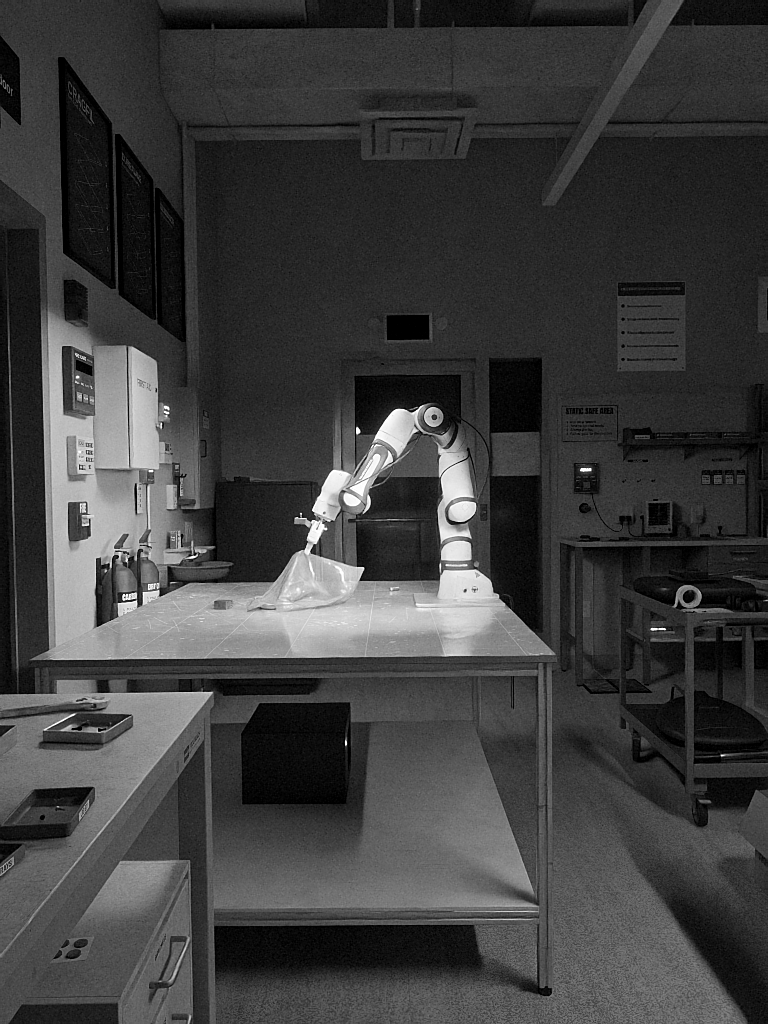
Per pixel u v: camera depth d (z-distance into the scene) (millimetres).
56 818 922
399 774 2962
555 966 2155
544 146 5527
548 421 5582
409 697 4937
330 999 2027
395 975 2124
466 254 5547
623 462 5579
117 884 1350
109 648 2140
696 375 5585
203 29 4066
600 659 5641
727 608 3198
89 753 1158
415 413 2911
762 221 5553
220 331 5554
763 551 5115
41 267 2586
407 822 2537
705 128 4480
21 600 2607
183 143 4417
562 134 4641
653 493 5588
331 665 2007
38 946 741
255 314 5552
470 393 5690
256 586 3471
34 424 2589
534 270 5554
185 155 4420
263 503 4970
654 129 4480
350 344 5562
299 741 2687
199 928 1464
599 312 5566
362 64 4076
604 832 2985
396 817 2576
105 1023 1039
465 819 2555
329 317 5555
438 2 4689
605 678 5325
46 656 2045
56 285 2726
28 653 2613
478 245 5546
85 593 2963
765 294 5557
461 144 4488
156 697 1468
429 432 2857
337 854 2320
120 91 3442
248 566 4982
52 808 951
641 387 5585
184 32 4065
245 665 2000
